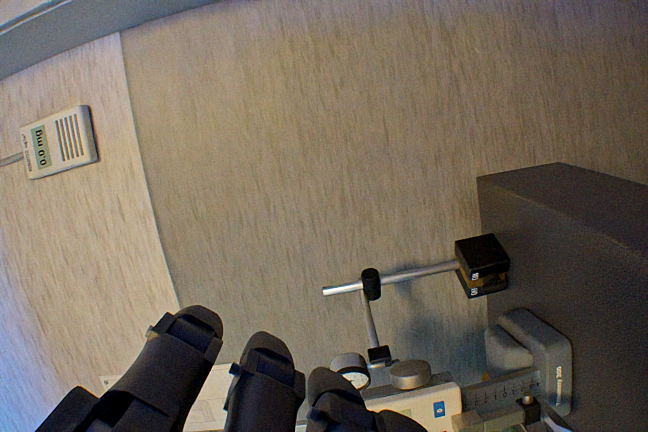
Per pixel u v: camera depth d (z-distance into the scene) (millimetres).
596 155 668
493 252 541
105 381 722
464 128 652
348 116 643
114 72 613
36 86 608
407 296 708
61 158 609
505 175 577
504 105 646
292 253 685
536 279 454
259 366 96
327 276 695
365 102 640
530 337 415
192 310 107
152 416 57
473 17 614
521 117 651
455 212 680
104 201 656
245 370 89
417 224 682
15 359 717
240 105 634
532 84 639
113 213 661
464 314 720
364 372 453
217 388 731
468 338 730
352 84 633
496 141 658
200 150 646
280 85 630
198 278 689
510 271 531
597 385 332
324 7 606
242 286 694
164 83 621
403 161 661
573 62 632
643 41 623
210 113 635
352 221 678
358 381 467
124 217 663
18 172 638
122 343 712
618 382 296
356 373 459
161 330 85
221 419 747
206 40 610
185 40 608
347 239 684
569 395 382
